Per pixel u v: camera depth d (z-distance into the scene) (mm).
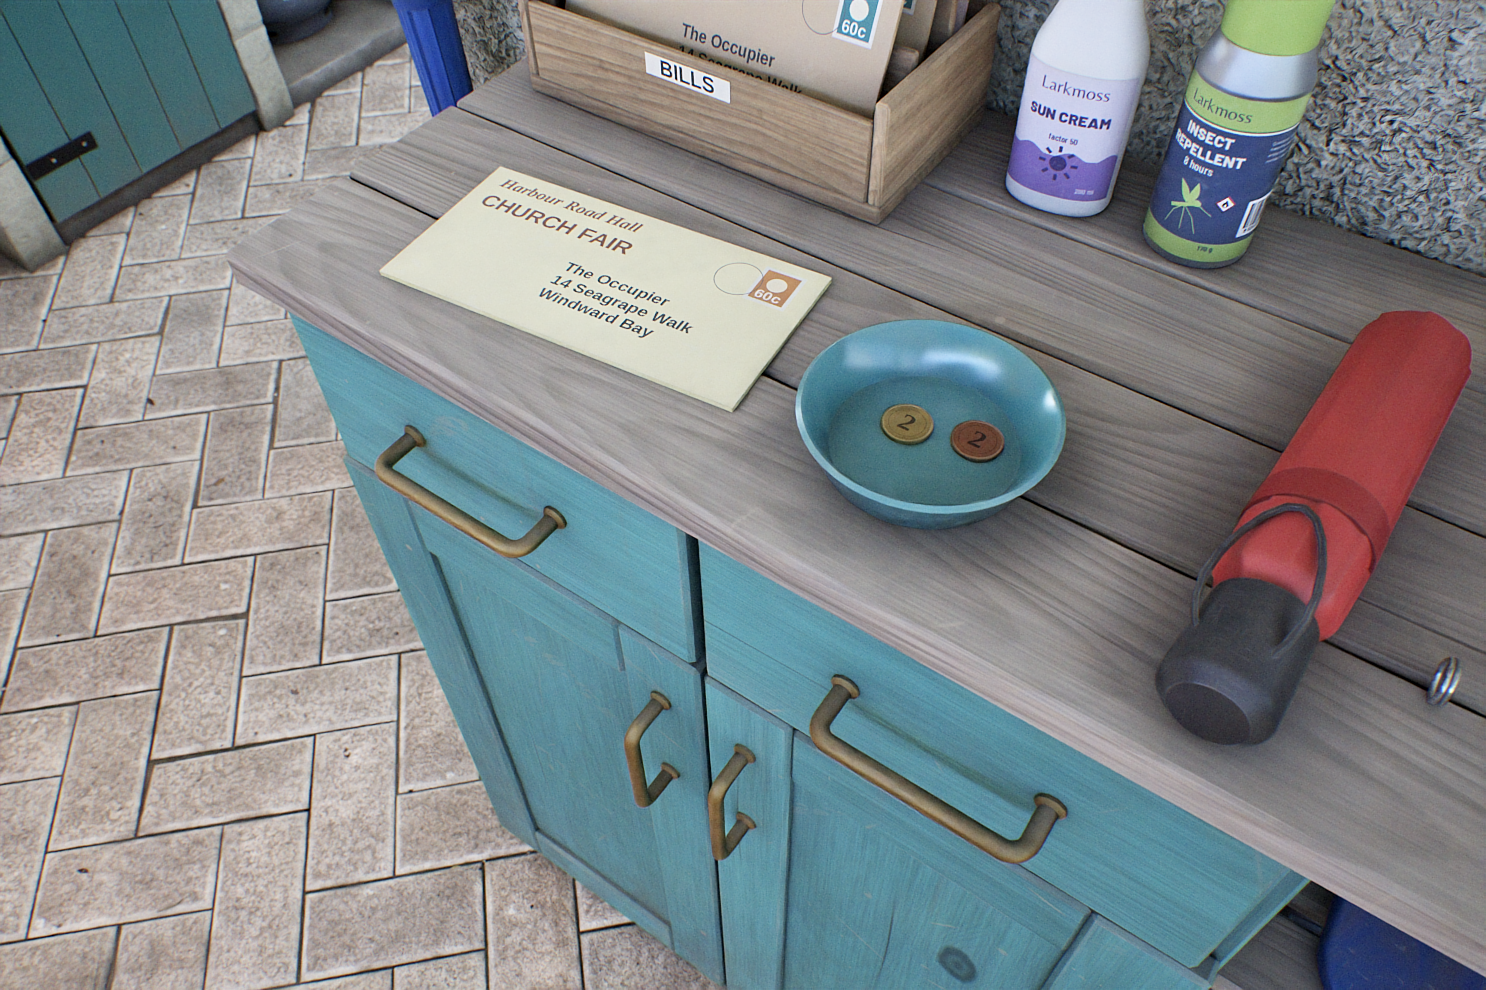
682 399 546
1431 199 594
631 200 649
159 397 1769
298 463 1676
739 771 677
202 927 1240
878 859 692
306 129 2258
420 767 1357
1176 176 576
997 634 457
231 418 1738
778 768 673
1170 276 604
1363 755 421
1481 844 398
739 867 841
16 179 1882
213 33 2054
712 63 627
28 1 1772
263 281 617
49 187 1929
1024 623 460
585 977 1202
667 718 727
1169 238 598
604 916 1239
